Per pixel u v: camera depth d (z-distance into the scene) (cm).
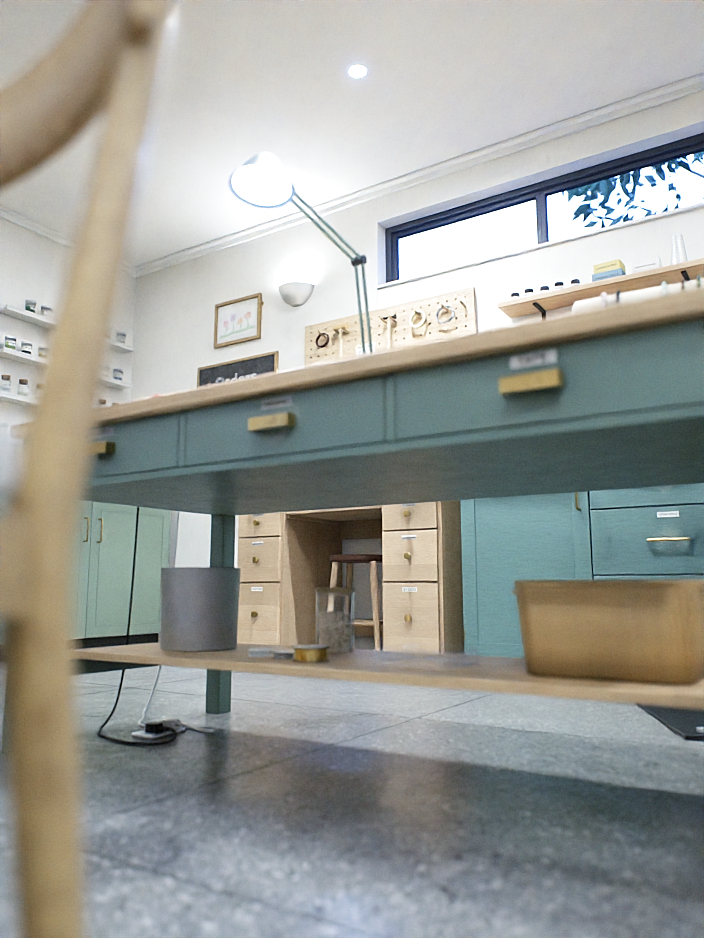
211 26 296.5
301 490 170.3
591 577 268.9
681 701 106.6
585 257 346.2
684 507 255.0
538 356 109.4
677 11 289.0
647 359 100.8
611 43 306.1
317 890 91.8
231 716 214.3
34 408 38.4
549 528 280.3
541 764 156.4
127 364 511.3
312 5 285.9
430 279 391.0
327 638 169.9
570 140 358.1
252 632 355.0
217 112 350.4
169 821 118.8
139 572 440.8
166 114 351.8
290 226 450.6
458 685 125.4
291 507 207.3
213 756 164.0
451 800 130.2
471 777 145.8
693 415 96.7
